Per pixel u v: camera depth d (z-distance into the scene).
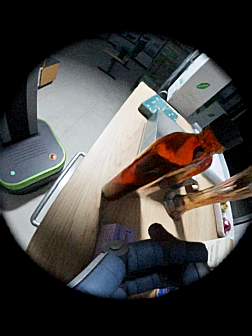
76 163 1.138
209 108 2.262
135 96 0.484
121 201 0.240
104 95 1.881
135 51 2.218
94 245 0.179
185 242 0.072
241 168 5.973
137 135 0.368
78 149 1.215
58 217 0.171
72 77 1.672
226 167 3.974
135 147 0.338
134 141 0.347
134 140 0.349
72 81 1.631
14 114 0.537
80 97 1.568
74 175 0.213
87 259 0.165
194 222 0.333
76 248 0.164
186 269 0.059
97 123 1.520
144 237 0.231
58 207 0.177
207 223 0.367
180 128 0.399
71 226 0.175
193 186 0.361
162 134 0.435
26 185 0.685
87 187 0.216
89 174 0.229
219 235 0.364
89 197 0.210
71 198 0.193
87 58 2.200
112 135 0.310
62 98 1.392
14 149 0.673
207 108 2.276
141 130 0.392
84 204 0.200
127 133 0.346
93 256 0.167
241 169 5.847
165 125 0.404
